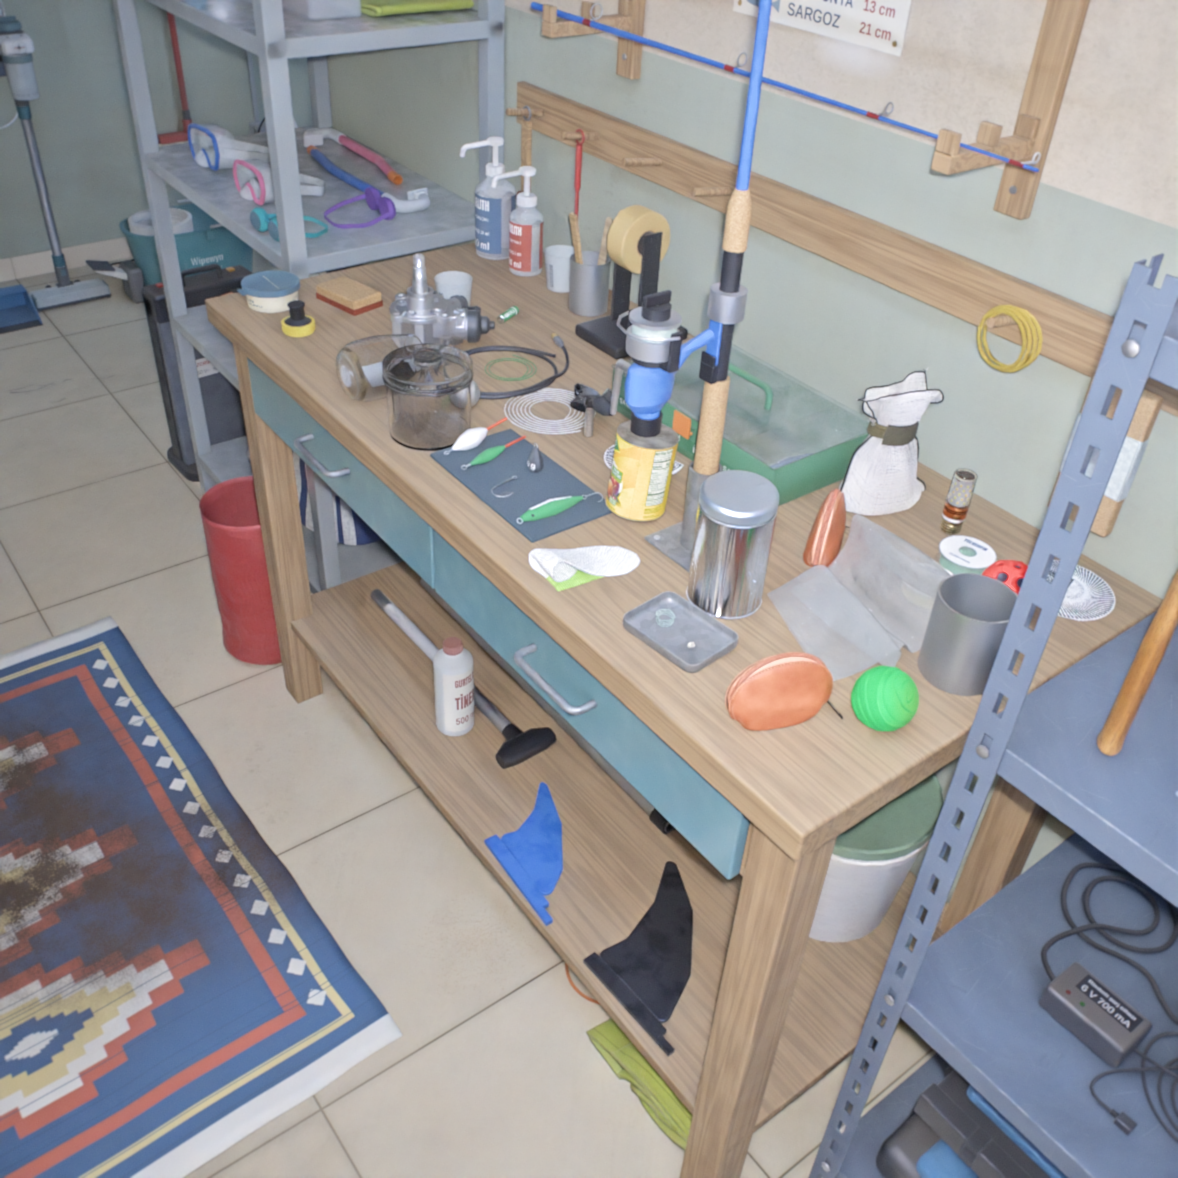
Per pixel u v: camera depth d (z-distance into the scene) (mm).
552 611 1237
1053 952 1300
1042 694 1059
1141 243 1199
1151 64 1127
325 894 1971
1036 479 1407
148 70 3953
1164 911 1354
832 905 1616
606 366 1726
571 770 1942
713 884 1761
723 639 1208
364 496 1636
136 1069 1688
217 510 2352
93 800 2105
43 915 1897
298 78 4294
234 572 2276
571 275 1846
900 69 1364
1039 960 1290
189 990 1800
